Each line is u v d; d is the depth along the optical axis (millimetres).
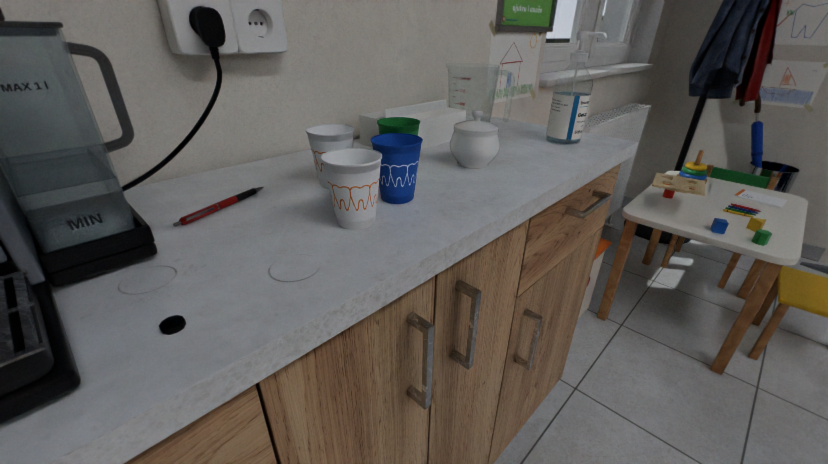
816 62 1827
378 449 513
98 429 229
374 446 502
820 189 1963
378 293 367
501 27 1074
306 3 677
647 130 2413
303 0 672
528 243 644
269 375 329
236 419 319
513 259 623
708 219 1340
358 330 396
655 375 1358
